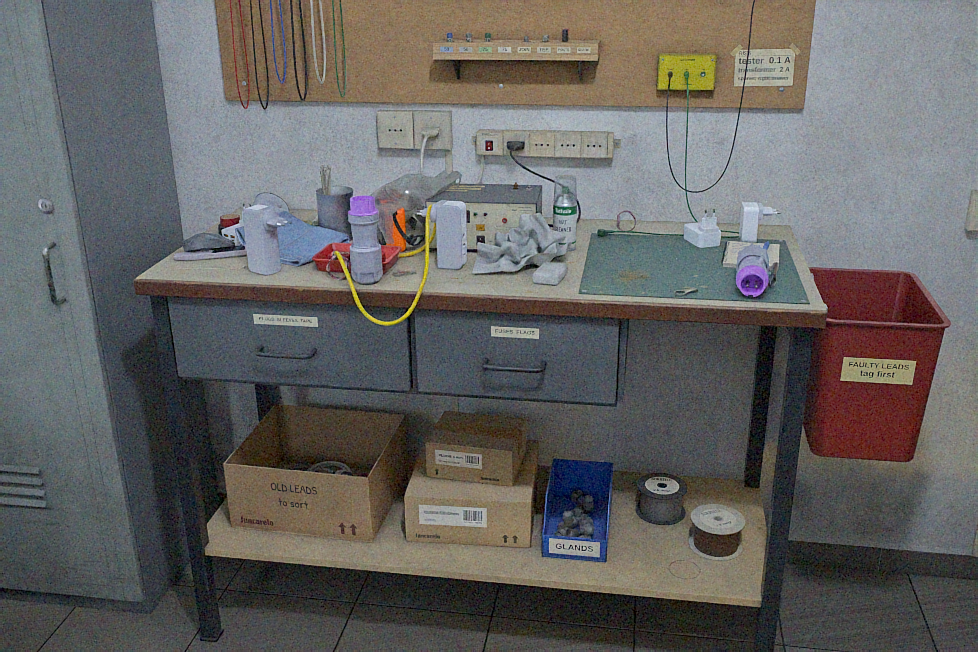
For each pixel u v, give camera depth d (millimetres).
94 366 2092
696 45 2061
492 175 2260
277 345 1924
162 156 2304
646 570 2083
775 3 2005
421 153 2130
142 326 2252
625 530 2221
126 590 2318
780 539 1917
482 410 2498
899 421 1885
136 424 2248
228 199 2394
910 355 1826
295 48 2207
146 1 2196
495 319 1824
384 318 1862
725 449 2424
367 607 2375
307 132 2296
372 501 2167
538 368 1809
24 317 2075
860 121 2080
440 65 2167
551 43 2039
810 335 1750
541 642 2251
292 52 2212
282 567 2529
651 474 2311
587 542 2098
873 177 2119
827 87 2066
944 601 2366
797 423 1818
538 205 2013
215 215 2417
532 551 2152
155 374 2325
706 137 2147
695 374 2362
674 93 2105
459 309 1811
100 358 2087
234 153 2346
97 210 2042
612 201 2236
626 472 2456
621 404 2425
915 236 2152
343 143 2291
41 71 1858
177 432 2062
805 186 2151
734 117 2121
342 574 2498
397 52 2172
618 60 2099
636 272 1897
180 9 2236
